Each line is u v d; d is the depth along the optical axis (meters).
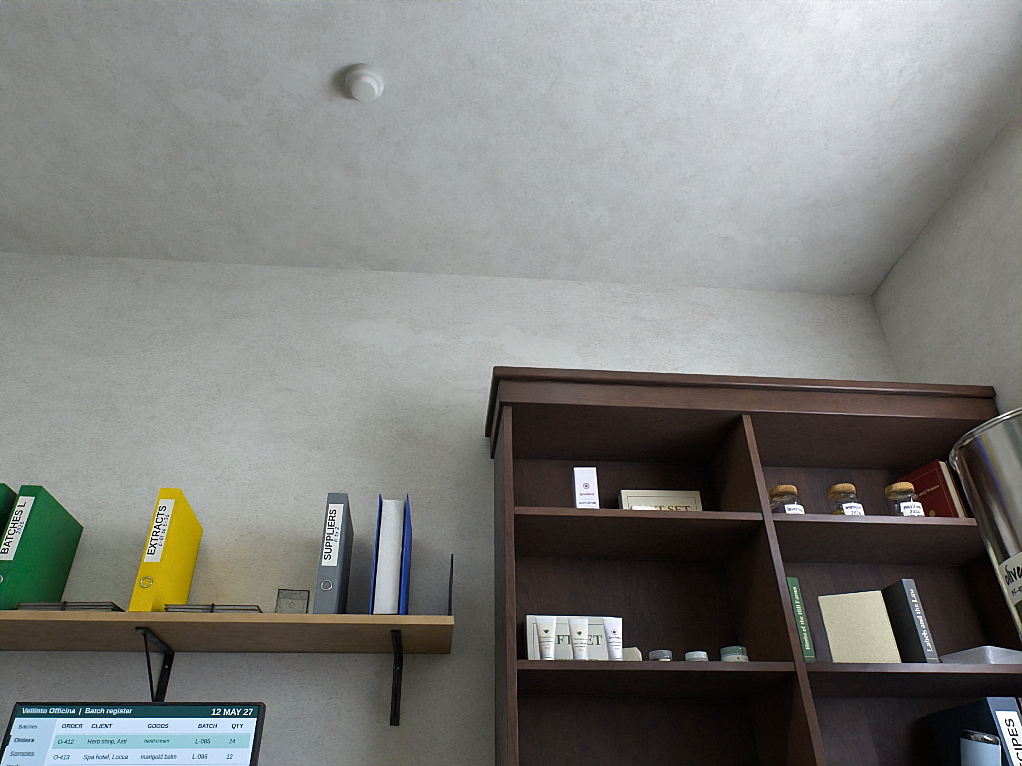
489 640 2.077
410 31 1.975
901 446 2.329
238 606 1.810
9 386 2.369
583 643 1.859
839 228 2.610
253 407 2.407
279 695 1.953
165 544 1.841
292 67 2.059
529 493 2.306
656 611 2.141
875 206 2.524
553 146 2.296
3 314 2.513
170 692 1.934
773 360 2.704
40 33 1.968
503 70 2.075
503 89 2.126
